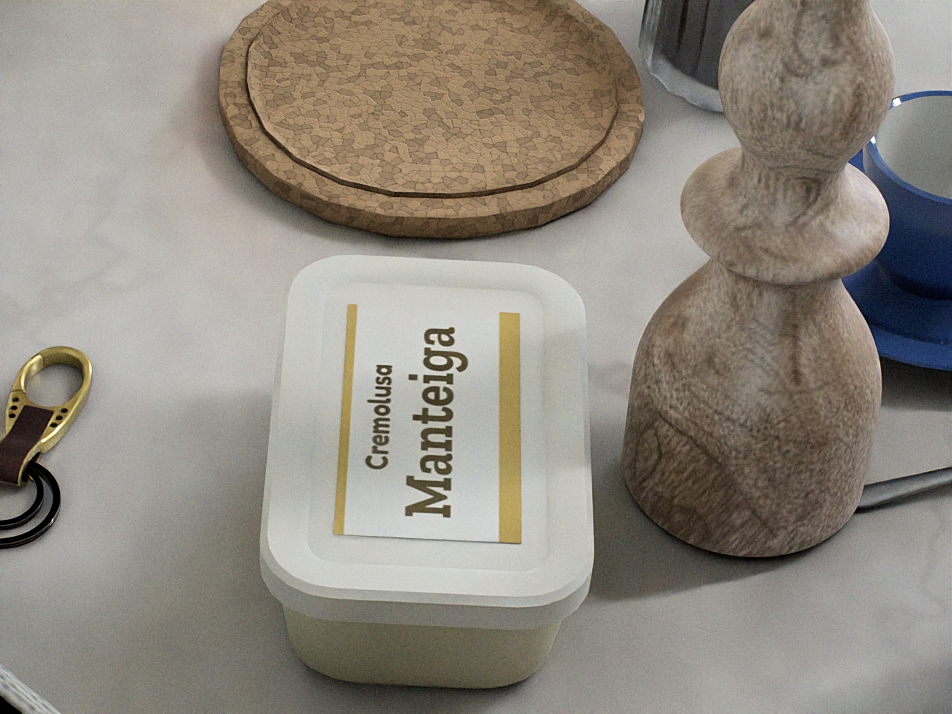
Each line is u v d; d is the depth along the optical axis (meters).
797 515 0.765
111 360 0.826
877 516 0.797
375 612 0.697
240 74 0.922
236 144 0.899
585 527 0.716
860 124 0.688
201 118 0.921
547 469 0.734
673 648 0.752
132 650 0.738
